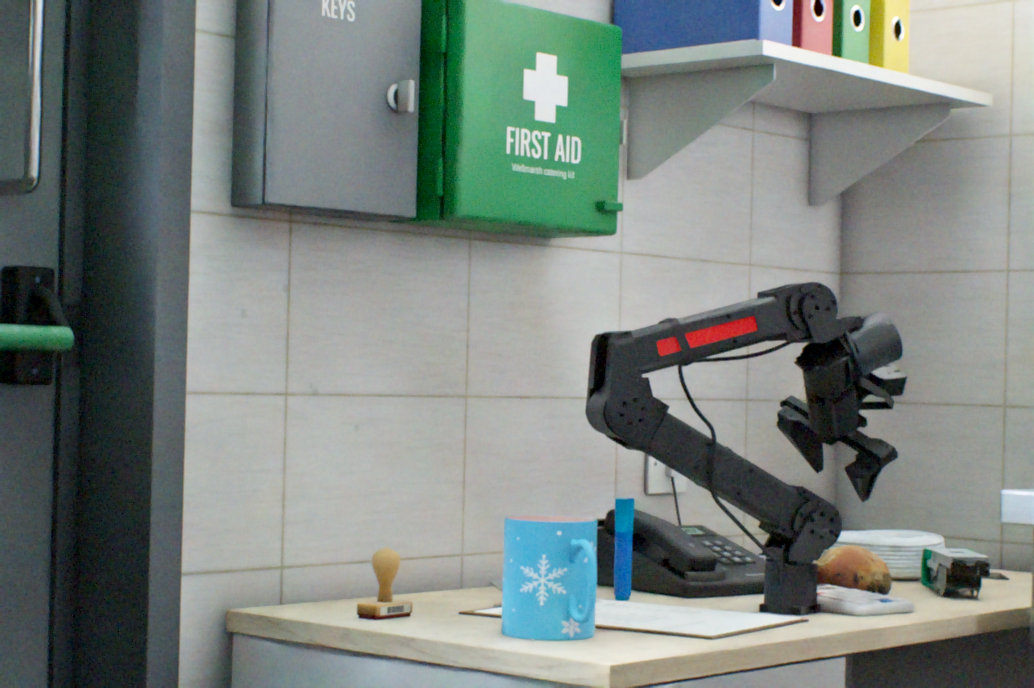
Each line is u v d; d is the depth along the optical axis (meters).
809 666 2.180
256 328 2.346
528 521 2.101
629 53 2.774
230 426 2.320
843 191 3.231
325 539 2.429
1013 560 3.021
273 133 2.276
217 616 2.309
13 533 2.279
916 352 3.137
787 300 2.375
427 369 2.552
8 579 2.275
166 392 2.251
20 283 2.242
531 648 2.030
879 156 3.082
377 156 2.394
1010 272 3.035
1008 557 3.026
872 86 2.866
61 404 2.308
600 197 2.615
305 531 2.405
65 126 2.314
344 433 2.449
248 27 2.302
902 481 3.148
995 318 3.050
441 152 2.444
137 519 2.252
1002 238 3.045
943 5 3.120
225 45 2.308
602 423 2.320
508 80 2.485
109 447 2.288
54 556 2.309
